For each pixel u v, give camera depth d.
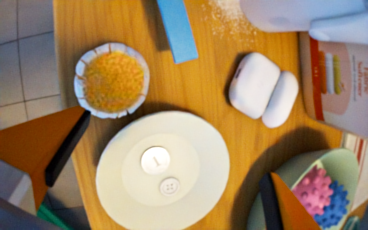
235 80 0.185
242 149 0.216
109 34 0.163
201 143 0.192
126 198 0.190
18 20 0.618
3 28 0.609
